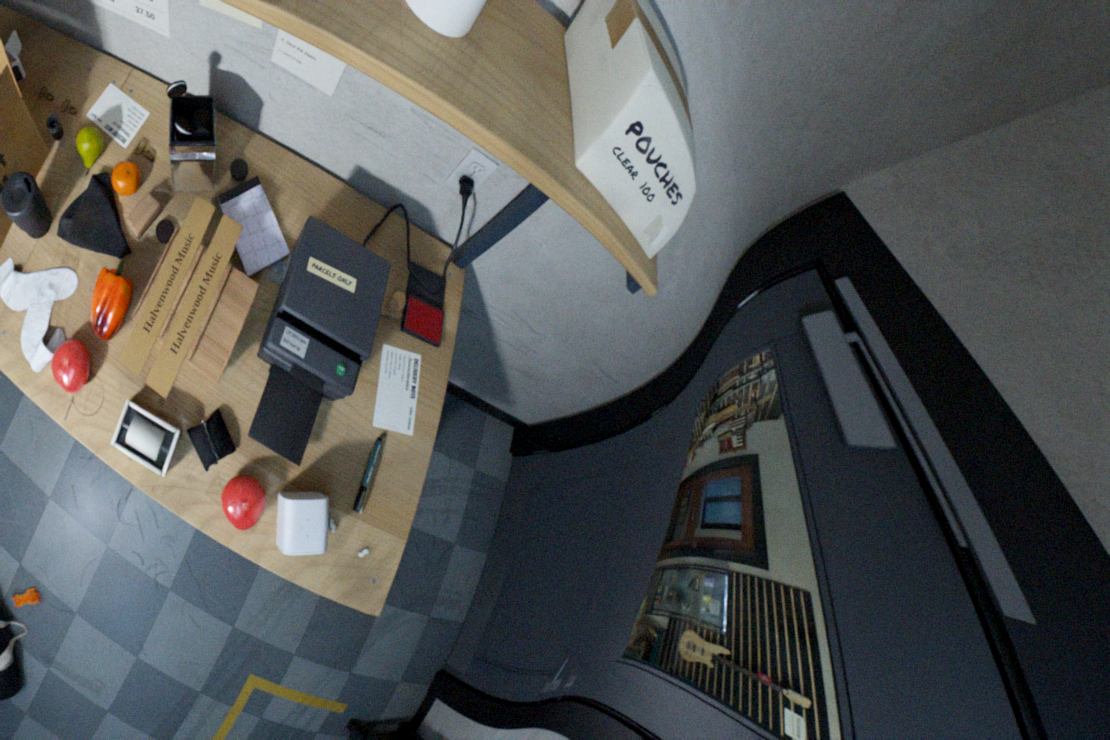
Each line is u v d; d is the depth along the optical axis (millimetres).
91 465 1471
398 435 707
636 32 178
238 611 1232
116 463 711
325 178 938
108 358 792
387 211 901
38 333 807
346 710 982
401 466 682
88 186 925
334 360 661
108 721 1010
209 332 728
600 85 244
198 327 730
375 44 326
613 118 216
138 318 738
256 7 354
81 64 1089
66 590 1261
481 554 1190
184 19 864
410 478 670
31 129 877
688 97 198
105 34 1064
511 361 1064
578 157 270
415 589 1188
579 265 624
